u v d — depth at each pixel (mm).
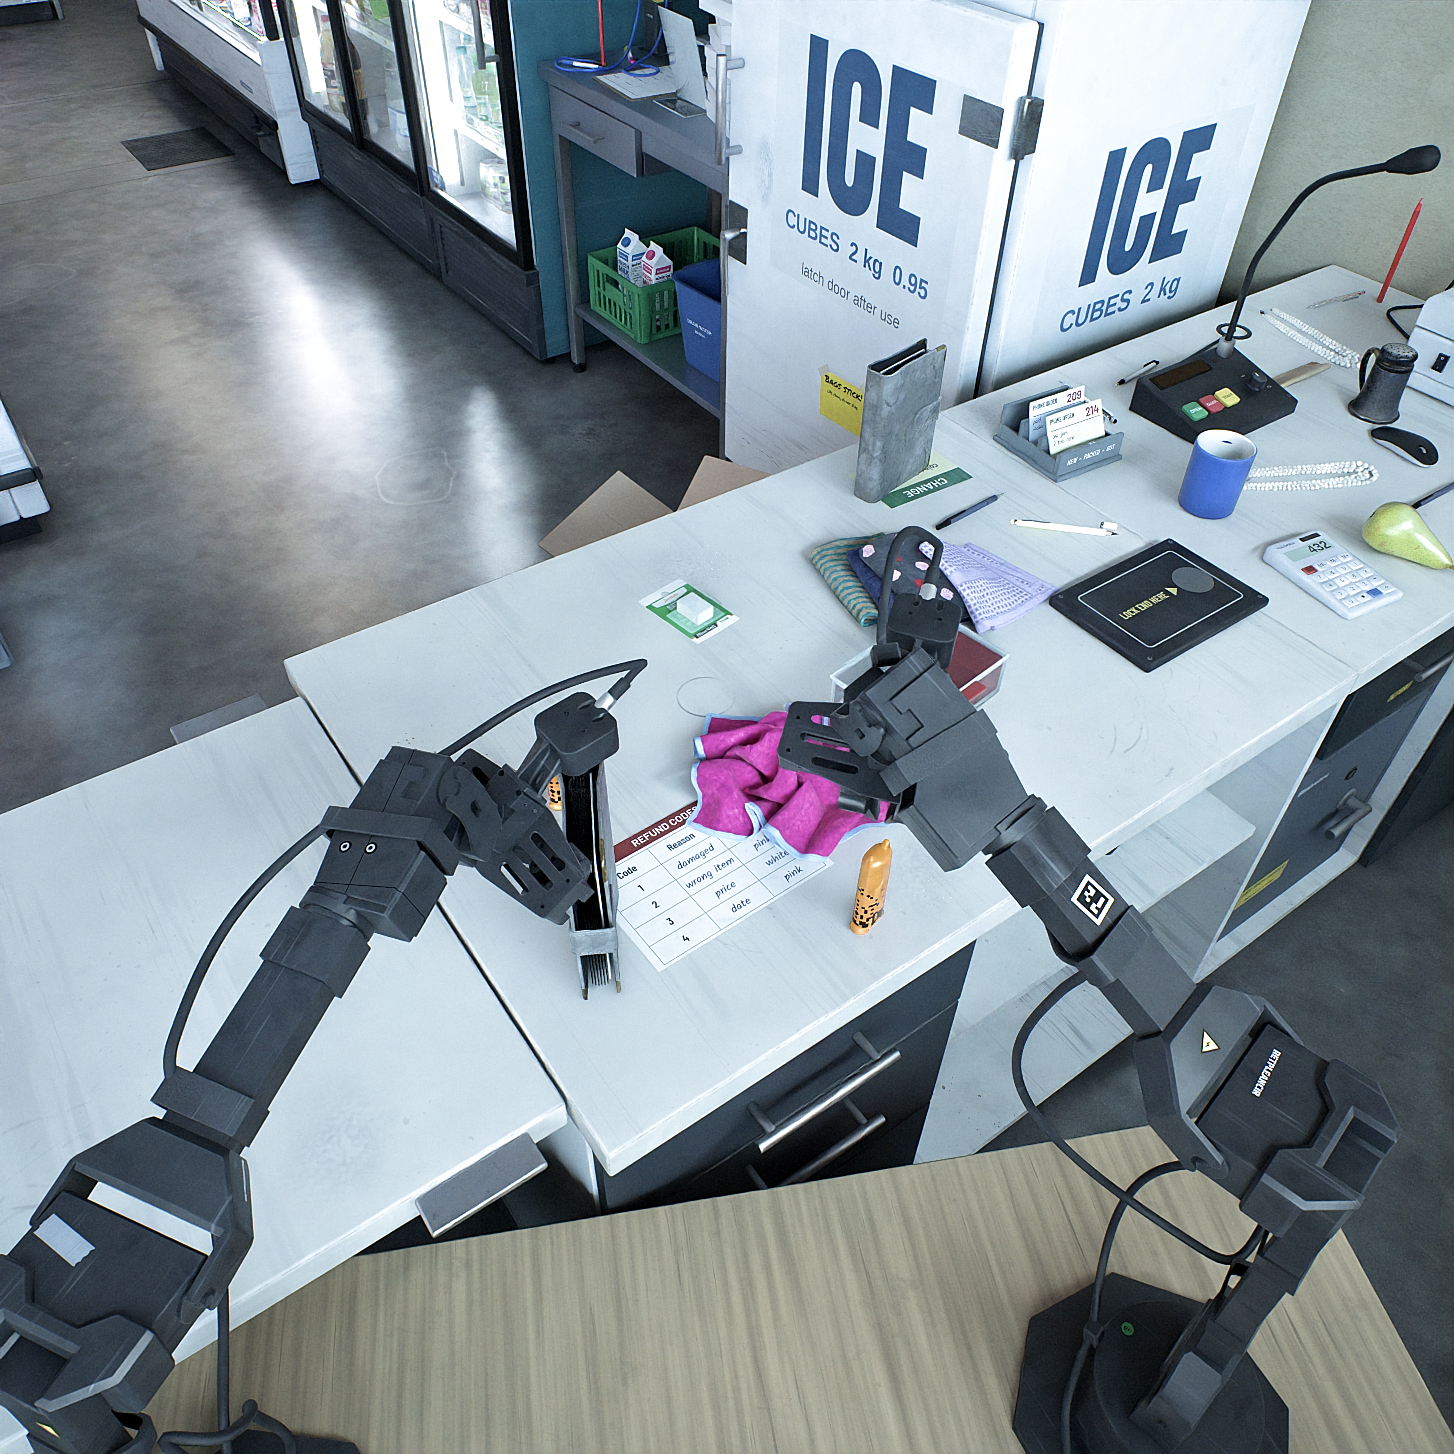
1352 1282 990
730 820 1156
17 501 2949
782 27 2134
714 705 1297
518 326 3786
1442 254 2071
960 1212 1027
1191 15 1885
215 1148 594
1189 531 1560
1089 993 1971
